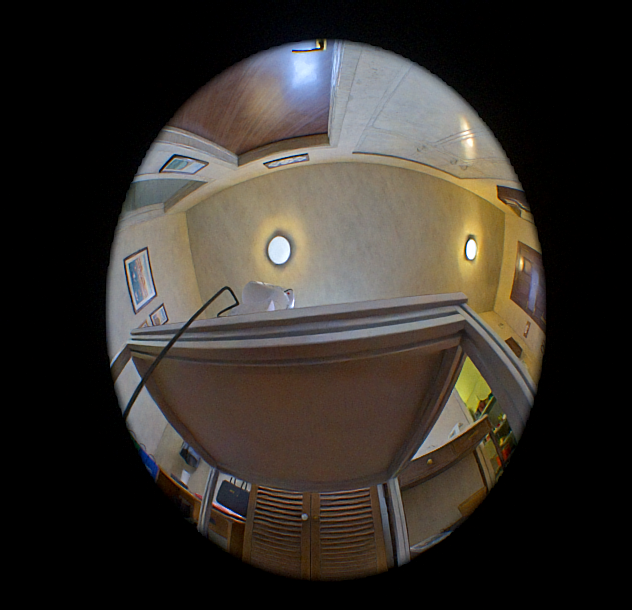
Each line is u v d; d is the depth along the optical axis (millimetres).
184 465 778
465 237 1879
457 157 817
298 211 1830
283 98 513
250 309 327
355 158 1461
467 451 611
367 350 240
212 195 1626
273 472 578
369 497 597
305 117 762
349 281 2187
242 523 460
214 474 560
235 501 619
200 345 229
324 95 538
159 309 1271
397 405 360
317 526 480
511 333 1668
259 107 532
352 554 322
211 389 337
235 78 230
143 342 241
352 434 405
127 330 702
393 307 255
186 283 1837
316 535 434
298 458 479
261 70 251
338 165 1614
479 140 385
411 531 460
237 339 252
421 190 1682
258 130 784
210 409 378
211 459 590
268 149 1080
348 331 232
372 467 554
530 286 1129
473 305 2361
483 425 656
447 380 270
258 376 309
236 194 1678
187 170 686
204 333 261
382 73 265
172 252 1485
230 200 1699
